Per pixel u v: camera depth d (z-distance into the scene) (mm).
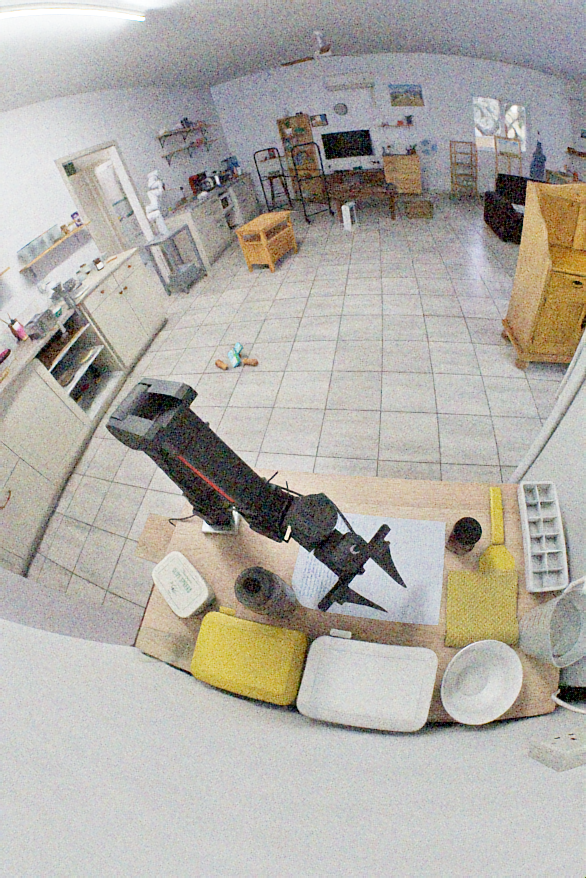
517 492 572
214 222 3809
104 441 2295
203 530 691
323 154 4643
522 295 1591
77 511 1927
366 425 1831
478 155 3759
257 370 2353
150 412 396
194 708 326
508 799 91
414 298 2513
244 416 2096
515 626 412
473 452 1553
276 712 401
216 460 408
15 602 733
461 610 471
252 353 2498
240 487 436
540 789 85
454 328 2177
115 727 188
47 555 1747
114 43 985
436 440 1657
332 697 373
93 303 2205
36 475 1800
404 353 2123
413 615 497
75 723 160
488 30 1010
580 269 1153
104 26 679
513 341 1797
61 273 2318
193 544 690
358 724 337
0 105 909
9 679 164
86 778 93
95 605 1130
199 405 2268
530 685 340
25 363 1644
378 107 3617
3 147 1261
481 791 120
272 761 211
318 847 76
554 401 1584
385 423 1808
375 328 2359
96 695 242
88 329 2275
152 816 81
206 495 566
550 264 1190
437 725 364
